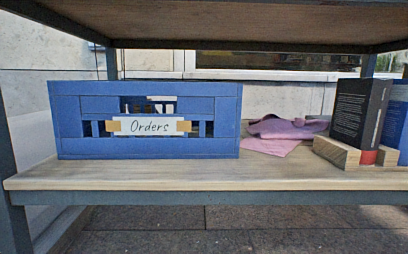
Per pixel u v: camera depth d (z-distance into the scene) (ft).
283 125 2.259
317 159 1.551
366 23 1.794
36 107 4.186
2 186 1.163
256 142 1.899
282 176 1.264
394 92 1.380
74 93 1.358
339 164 1.393
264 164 1.443
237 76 4.087
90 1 1.390
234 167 1.386
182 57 4.676
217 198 1.243
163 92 1.395
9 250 1.254
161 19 1.789
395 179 1.249
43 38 3.899
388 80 1.244
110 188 1.181
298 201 1.265
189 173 1.286
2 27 3.837
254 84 4.179
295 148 1.800
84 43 3.941
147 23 1.923
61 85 1.341
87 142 1.438
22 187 1.164
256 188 1.208
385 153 1.331
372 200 1.279
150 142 1.467
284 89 4.219
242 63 16.437
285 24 1.873
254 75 4.092
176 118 1.446
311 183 1.212
